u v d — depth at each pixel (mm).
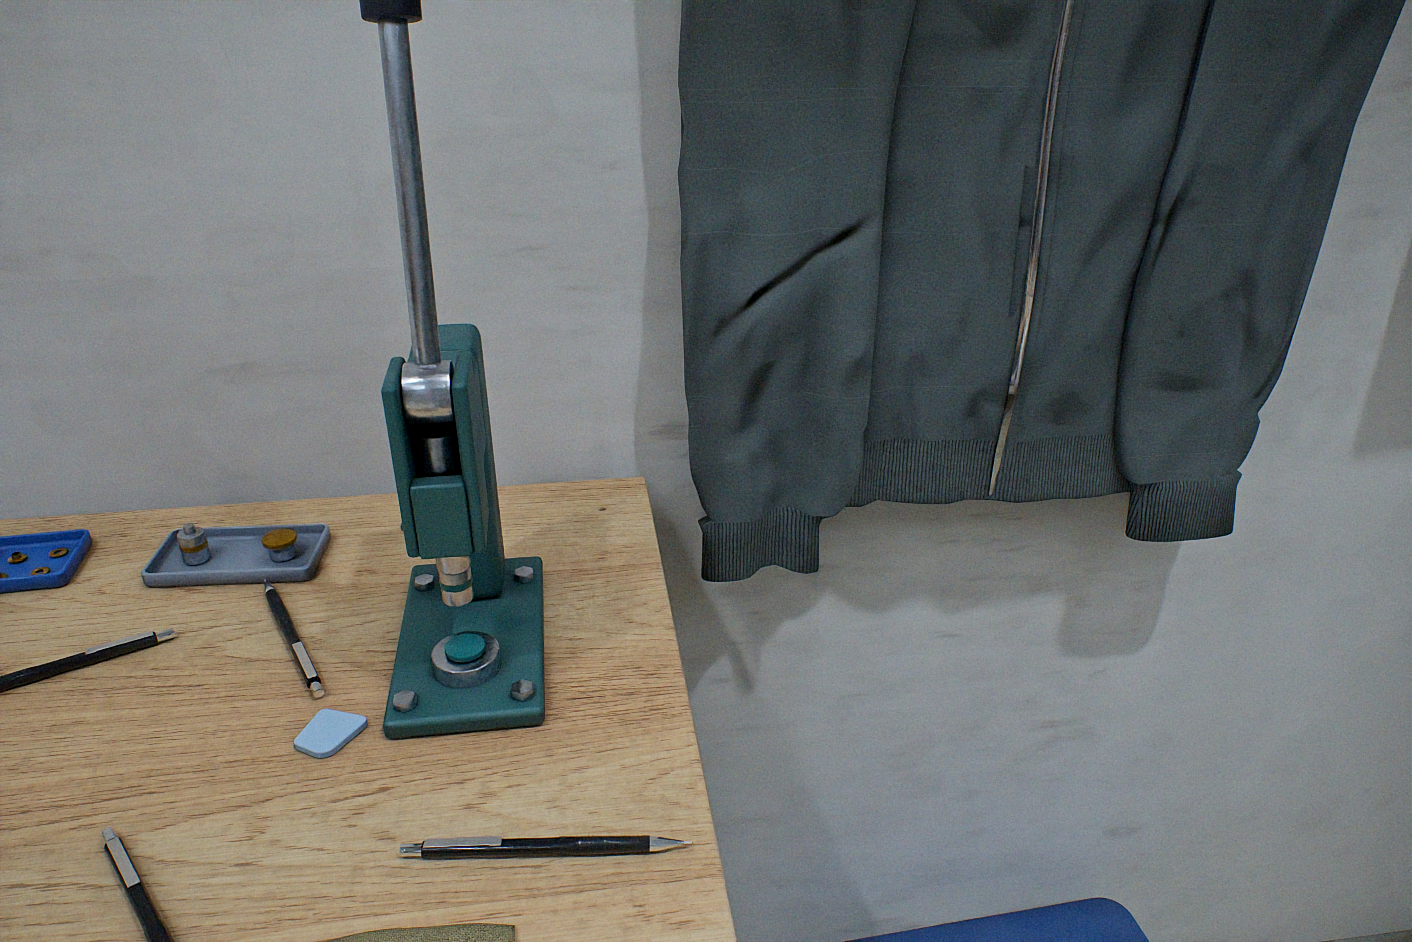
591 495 828
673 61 727
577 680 627
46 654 650
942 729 1072
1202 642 1065
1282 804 1206
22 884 495
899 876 1172
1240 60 717
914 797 1114
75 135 696
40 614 687
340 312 778
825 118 711
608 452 865
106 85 685
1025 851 1182
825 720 1043
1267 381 867
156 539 769
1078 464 868
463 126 728
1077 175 743
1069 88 717
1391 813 1243
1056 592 1006
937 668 1031
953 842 1158
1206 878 1253
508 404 832
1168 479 879
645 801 541
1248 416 876
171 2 667
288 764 565
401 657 626
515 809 537
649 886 494
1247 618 1058
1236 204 768
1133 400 843
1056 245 760
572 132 740
